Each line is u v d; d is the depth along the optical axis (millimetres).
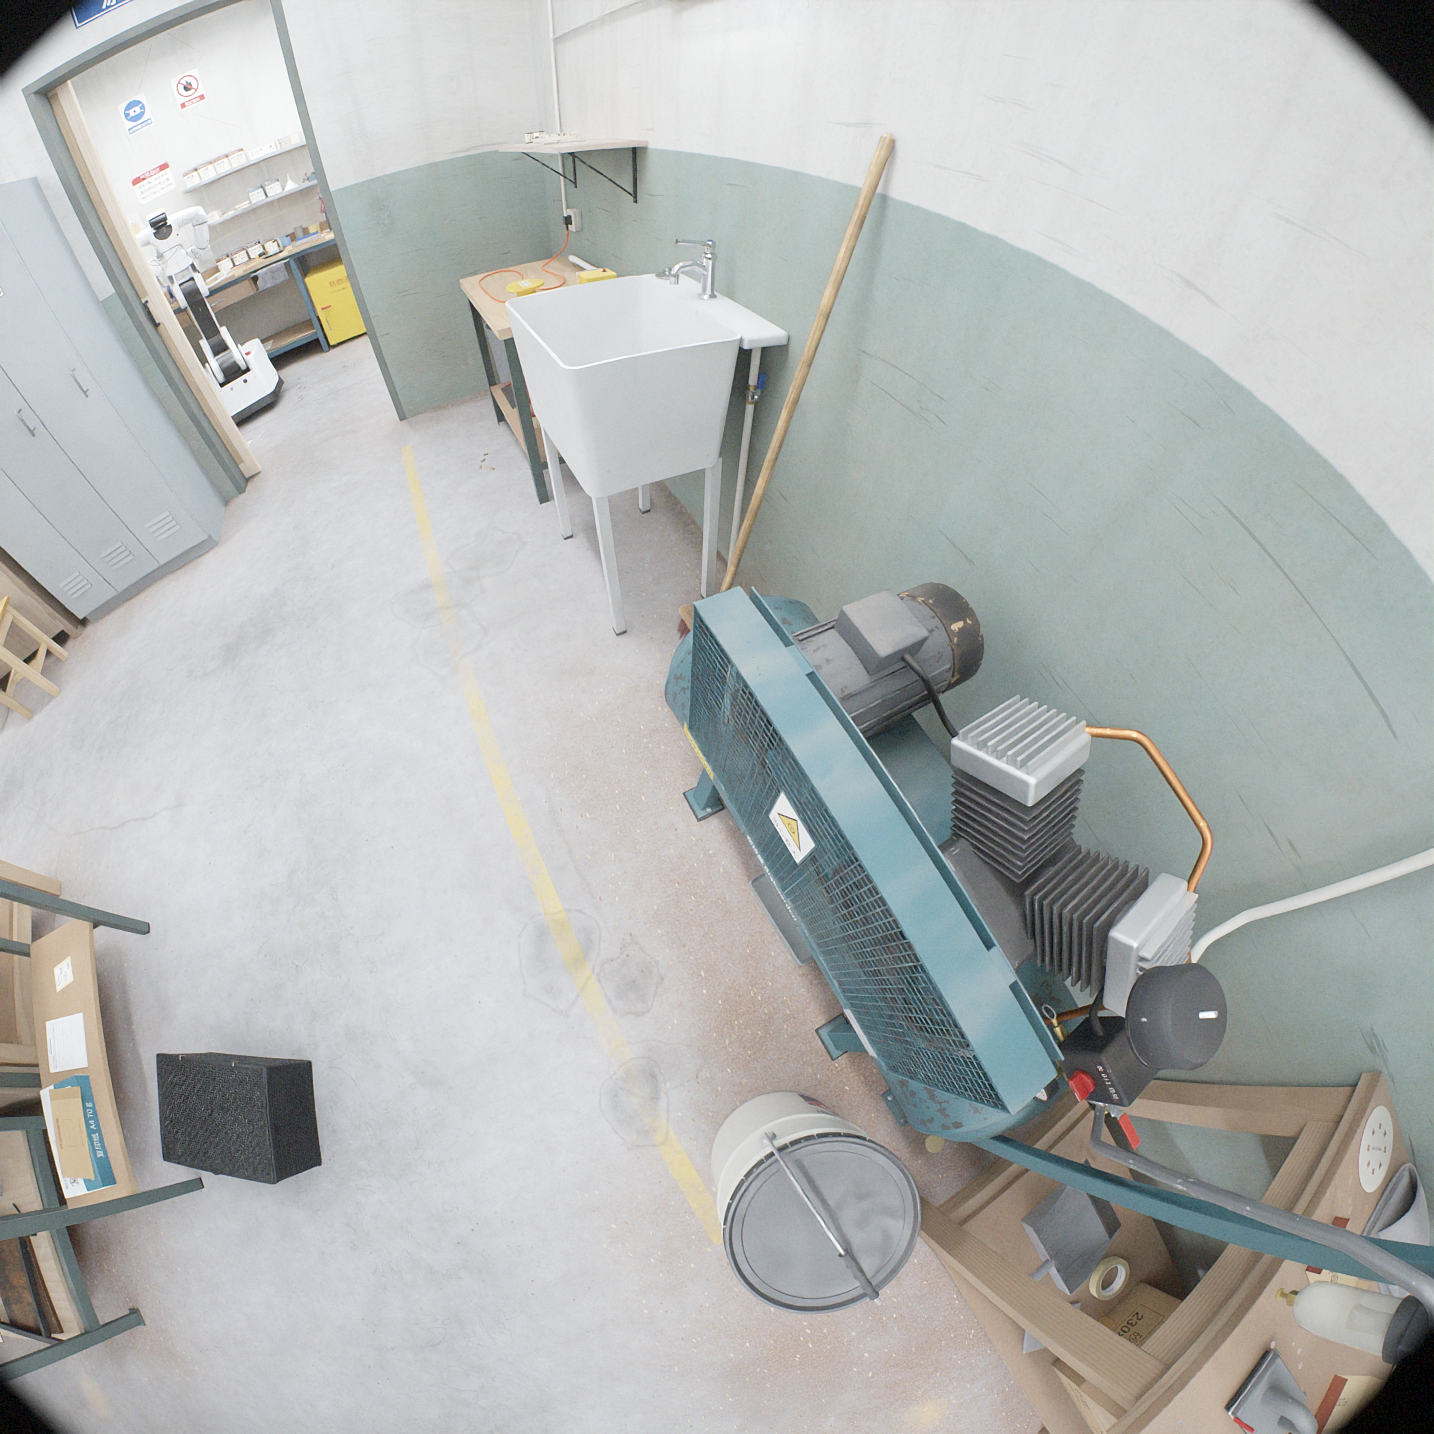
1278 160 143
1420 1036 232
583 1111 990
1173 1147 680
